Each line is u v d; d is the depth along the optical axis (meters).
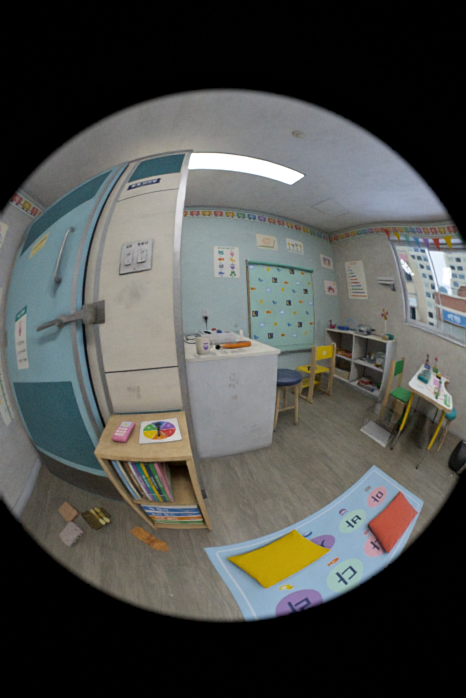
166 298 0.604
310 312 2.429
